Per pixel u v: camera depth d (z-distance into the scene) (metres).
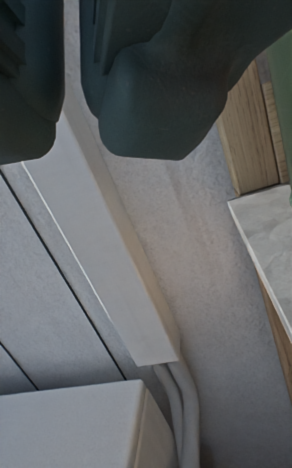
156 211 0.363
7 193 0.387
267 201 0.232
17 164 0.364
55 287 0.454
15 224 0.409
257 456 0.583
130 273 0.343
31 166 0.298
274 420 0.520
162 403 0.552
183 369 0.436
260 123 0.241
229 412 0.531
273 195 0.239
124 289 0.356
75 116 0.294
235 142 0.251
